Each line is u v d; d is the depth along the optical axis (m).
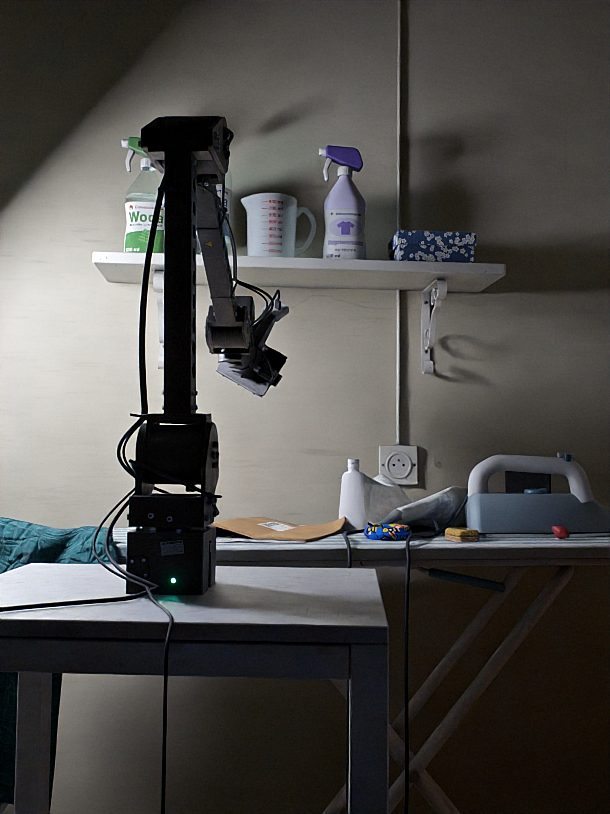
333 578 0.979
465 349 1.740
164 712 0.677
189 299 0.916
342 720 1.674
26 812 1.036
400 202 1.737
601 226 1.783
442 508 1.491
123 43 1.711
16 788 1.038
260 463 1.688
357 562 1.274
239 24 1.736
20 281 1.665
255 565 1.260
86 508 1.652
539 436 1.744
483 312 1.749
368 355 1.721
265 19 1.741
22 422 1.650
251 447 1.688
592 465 1.751
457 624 1.706
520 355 1.751
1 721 1.307
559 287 1.767
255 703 1.660
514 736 1.704
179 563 0.858
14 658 0.727
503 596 1.554
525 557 1.290
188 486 0.875
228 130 1.000
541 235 1.770
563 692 1.718
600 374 1.764
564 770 1.709
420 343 1.732
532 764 1.704
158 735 1.640
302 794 1.659
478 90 1.775
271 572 1.023
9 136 1.680
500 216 1.764
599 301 1.773
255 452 1.689
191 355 0.919
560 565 1.305
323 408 1.706
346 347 1.718
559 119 1.788
